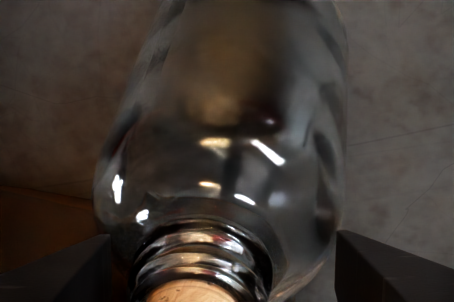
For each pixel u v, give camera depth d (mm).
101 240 181
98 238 182
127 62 252
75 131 260
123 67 252
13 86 256
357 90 252
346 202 265
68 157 264
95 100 256
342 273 184
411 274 160
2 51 252
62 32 249
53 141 262
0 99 258
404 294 150
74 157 263
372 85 251
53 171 265
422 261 167
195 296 159
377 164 260
